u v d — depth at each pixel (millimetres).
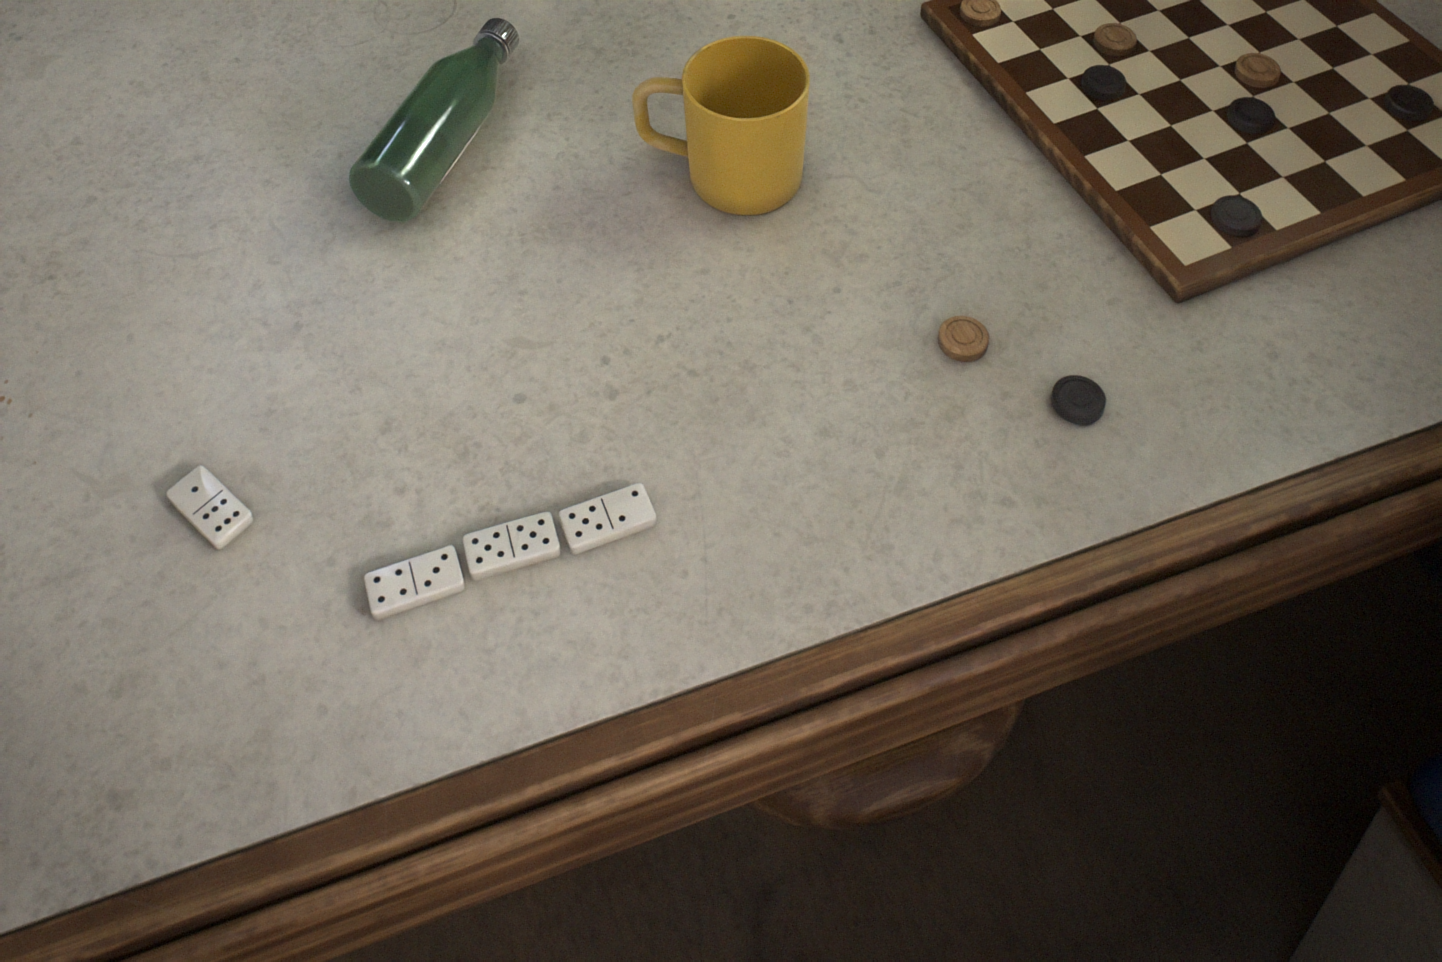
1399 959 1058
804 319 884
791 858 1349
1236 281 893
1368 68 1015
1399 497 784
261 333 891
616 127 1020
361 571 767
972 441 813
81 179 1000
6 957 633
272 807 677
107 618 752
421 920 684
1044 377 845
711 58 954
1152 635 764
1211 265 885
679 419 832
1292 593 792
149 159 1013
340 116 1039
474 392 852
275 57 1092
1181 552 758
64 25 1131
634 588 754
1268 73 1005
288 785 684
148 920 642
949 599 744
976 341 857
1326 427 812
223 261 938
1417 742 1407
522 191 975
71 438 838
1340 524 773
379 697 715
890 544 767
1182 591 749
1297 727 1423
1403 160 946
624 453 816
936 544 766
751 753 696
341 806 676
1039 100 1003
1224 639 1493
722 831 1369
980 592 745
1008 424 821
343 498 801
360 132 1026
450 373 863
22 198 988
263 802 679
